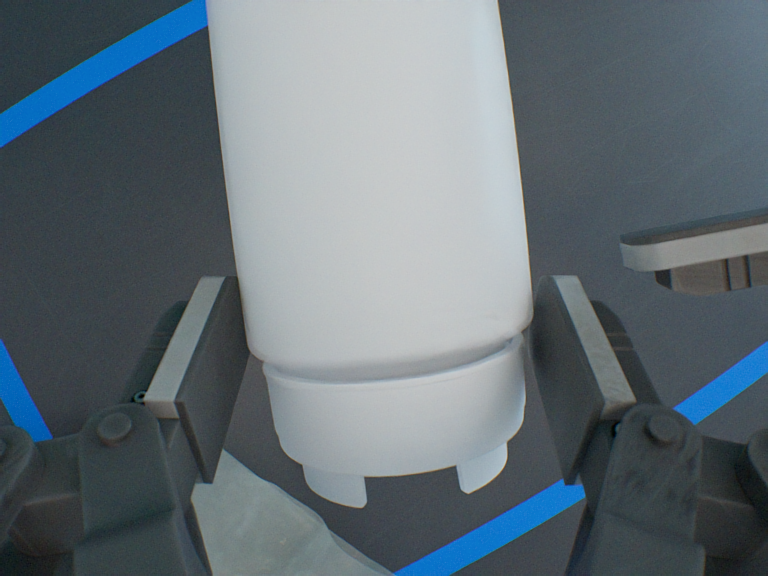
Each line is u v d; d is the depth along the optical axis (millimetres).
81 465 70
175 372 86
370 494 384
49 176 371
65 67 371
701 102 396
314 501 382
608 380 82
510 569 389
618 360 92
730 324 398
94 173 373
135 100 374
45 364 371
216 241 377
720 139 397
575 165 390
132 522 62
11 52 368
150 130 375
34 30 369
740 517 67
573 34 390
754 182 399
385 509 384
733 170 398
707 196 396
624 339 96
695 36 396
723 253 91
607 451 77
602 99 392
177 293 376
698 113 396
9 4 368
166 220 375
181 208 376
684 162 395
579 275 391
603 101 392
